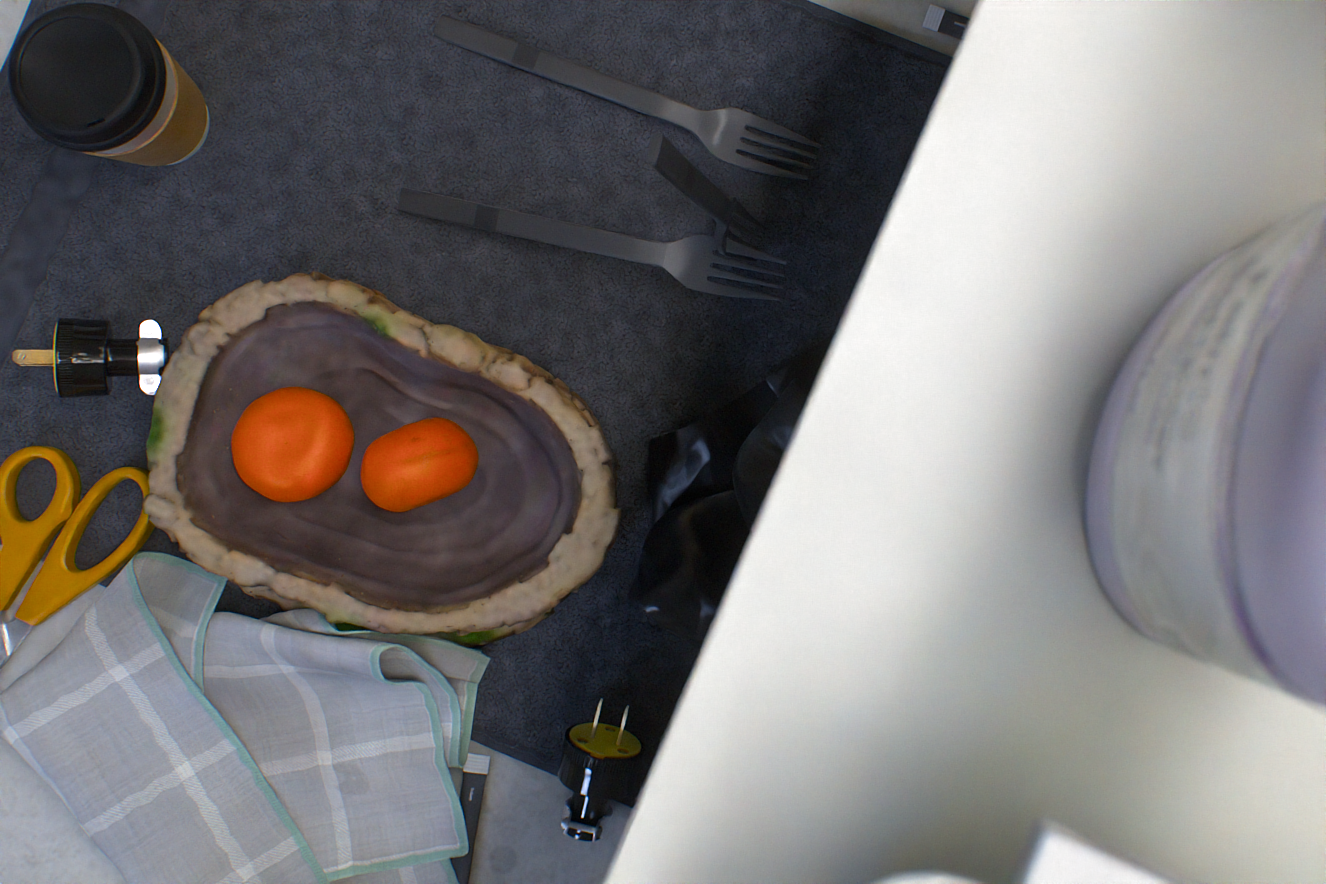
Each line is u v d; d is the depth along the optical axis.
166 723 0.823
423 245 0.850
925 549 0.444
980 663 0.442
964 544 0.444
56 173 0.853
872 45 0.856
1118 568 0.401
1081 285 0.449
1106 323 0.448
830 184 0.851
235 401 0.799
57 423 0.844
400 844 0.828
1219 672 0.442
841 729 0.441
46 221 0.851
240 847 0.823
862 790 0.440
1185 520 0.328
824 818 0.440
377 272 0.849
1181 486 0.332
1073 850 0.307
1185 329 0.377
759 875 0.439
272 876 0.820
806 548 0.445
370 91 0.855
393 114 0.854
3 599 0.827
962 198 0.451
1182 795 0.440
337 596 0.772
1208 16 0.454
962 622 0.443
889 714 0.442
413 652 0.785
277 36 0.857
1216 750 0.441
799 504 0.445
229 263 0.849
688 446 0.816
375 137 0.853
